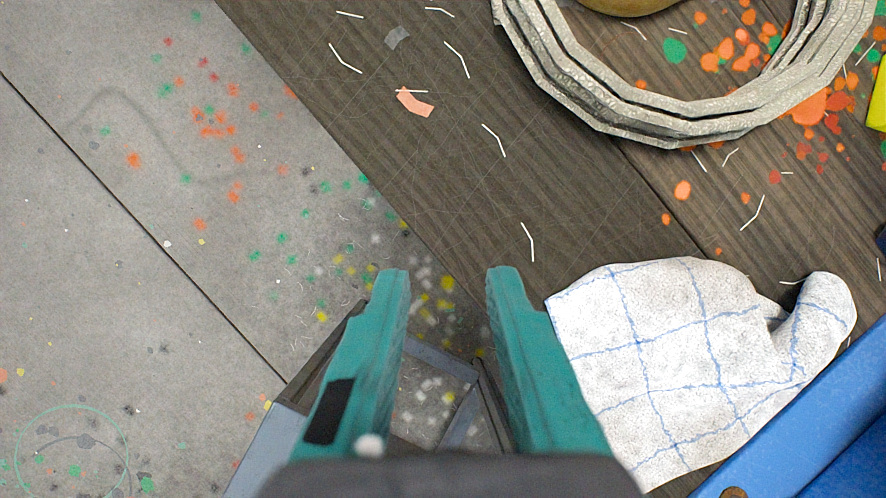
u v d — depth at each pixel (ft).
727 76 0.916
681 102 0.769
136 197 3.301
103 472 3.331
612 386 0.884
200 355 3.369
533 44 0.782
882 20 0.942
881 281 0.957
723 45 0.909
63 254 3.268
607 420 0.896
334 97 0.849
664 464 0.909
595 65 0.750
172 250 3.332
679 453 0.907
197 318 3.360
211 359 3.377
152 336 3.336
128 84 3.276
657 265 0.847
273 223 3.390
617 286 0.837
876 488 0.835
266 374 3.414
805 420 0.929
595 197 0.898
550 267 0.894
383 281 0.436
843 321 0.838
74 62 3.241
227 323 3.384
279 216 3.392
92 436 3.318
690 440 0.900
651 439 0.907
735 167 0.922
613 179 0.901
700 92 0.911
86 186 3.269
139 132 3.291
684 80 0.908
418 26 0.859
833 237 0.945
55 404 3.290
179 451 3.374
